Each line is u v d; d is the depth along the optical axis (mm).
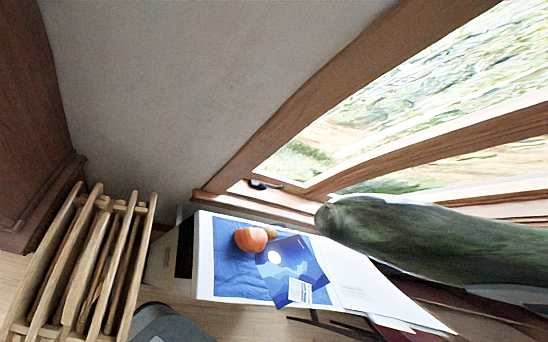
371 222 78
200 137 368
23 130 246
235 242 409
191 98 280
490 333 515
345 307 328
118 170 564
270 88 222
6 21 144
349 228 85
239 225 443
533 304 80
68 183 431
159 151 442
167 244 666
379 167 382
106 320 269
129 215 338
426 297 569
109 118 363
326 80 188
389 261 93
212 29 172
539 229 71
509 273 76
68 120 385
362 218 80
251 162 388
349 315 871
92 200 352
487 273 79
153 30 182
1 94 172
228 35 174
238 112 283
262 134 303
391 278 612
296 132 273
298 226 685
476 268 78
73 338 209
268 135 301
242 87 234
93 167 572
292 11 155
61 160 421
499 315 579
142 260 287
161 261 672
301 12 156
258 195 564
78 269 239
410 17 152
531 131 298
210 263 370
